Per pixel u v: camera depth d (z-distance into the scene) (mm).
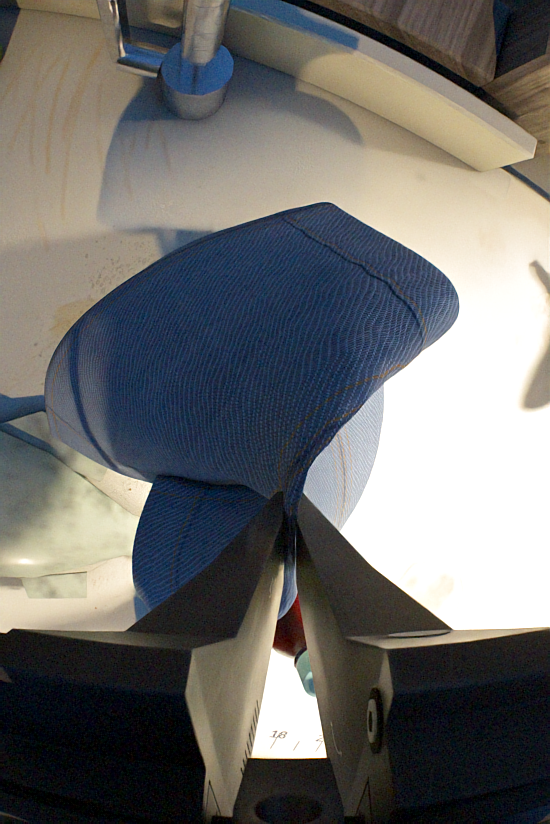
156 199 314
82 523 330
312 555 93
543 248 373
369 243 176
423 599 428
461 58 259
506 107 291
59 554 327
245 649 76
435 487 402
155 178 311
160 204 316
